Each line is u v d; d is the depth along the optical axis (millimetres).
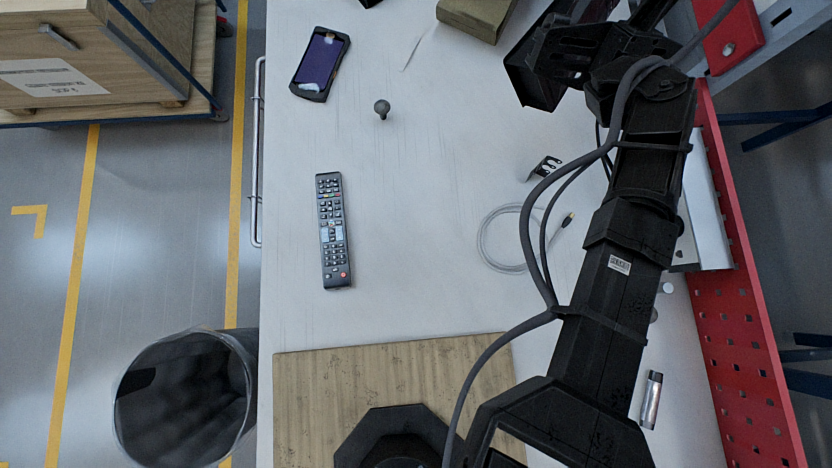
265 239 595
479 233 594
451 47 674
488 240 598
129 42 1098
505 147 633
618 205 223
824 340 1308
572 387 185
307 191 613
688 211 513
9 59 1116
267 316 570
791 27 418
